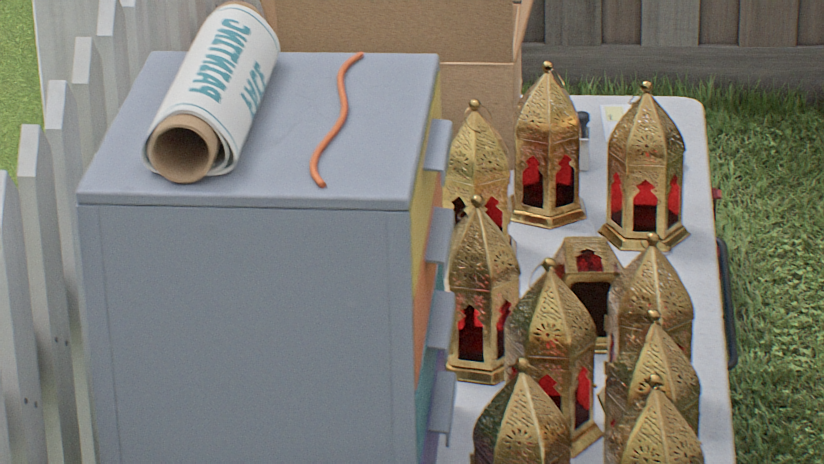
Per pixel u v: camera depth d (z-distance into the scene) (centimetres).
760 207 420.7
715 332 235.1
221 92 187.9
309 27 270.9
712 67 467.3
